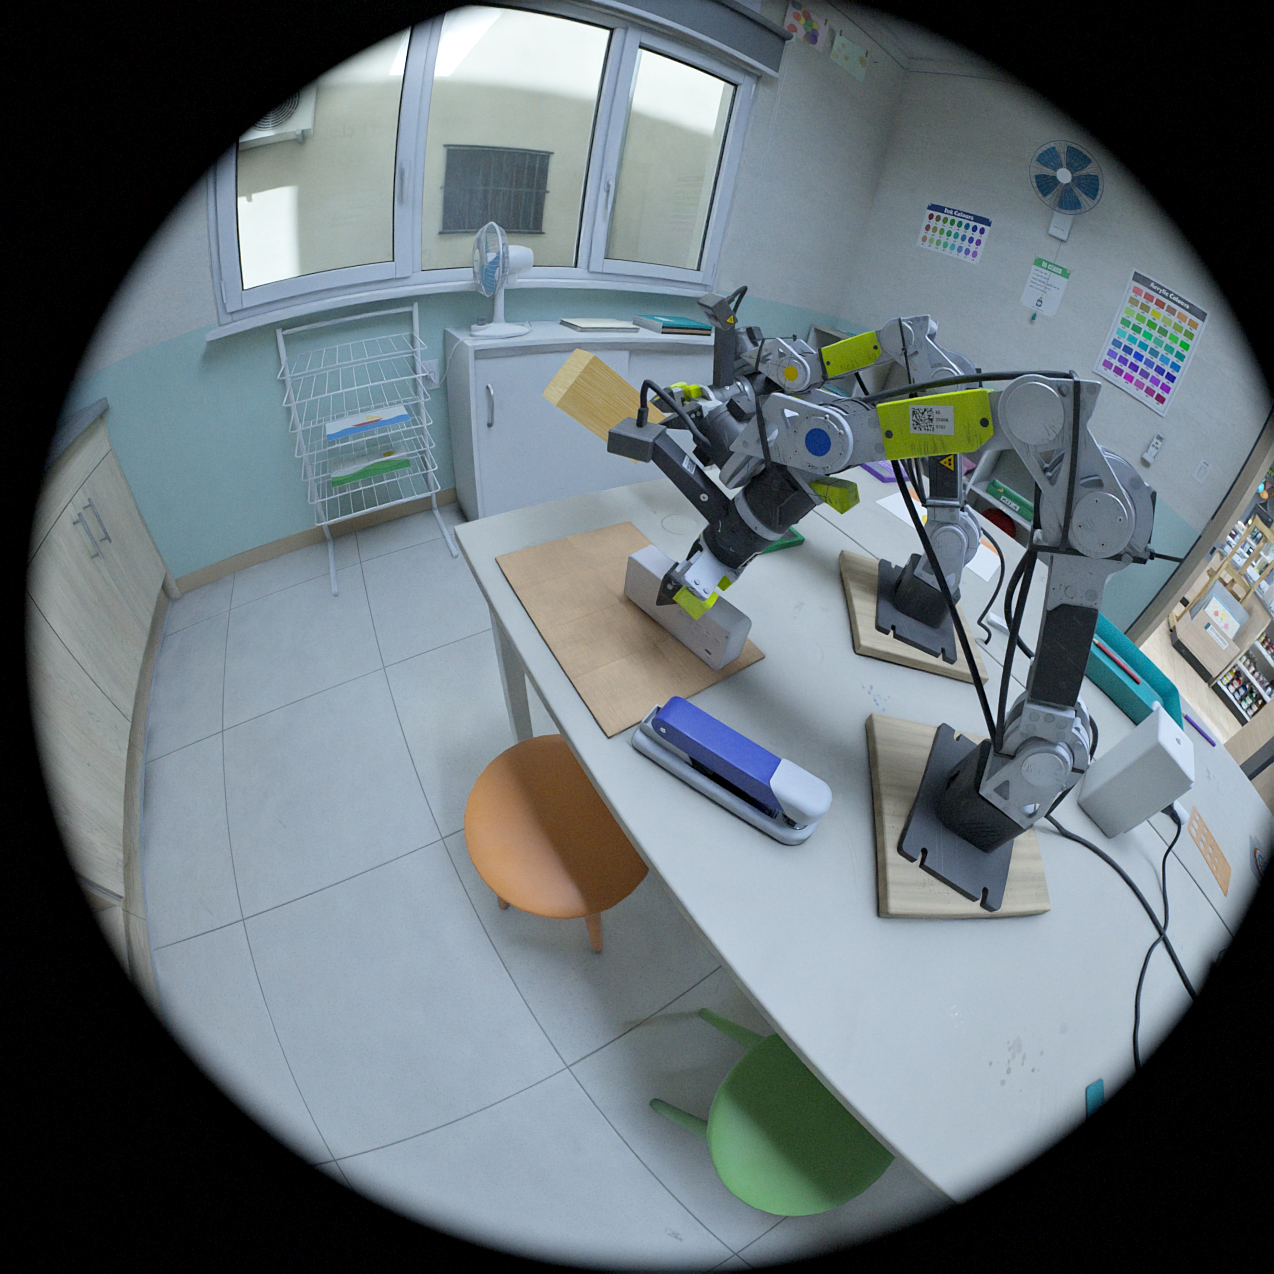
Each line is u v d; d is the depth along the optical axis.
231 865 0.712
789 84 1.167
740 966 0.283
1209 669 2.141
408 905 0.809
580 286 1.492
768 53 0.967
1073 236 1.168
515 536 0.604
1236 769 0.501
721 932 0.301
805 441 0.303
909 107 1.362
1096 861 0.359
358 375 1.294
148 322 0.622
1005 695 0.279
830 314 2.453
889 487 0.989
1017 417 0.198
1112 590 1.715
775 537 0.393
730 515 0.398
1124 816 0.360
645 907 0.925
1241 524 3.268
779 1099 0.371
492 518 0.627
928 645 0.544
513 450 1.548
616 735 0.416
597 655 0.474
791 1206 0.252
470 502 1.696
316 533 1.560
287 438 1.251
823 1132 0.334
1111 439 1.490
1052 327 1.511
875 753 0.425
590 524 0.652
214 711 0.972
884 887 0.326
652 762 0.402
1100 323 1.291
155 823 0.677
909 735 0.443
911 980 0.277
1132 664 0.661
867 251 2.132
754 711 0.462
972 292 1.770
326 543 1.597
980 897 0.315
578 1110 0.571
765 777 0.344
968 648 0.310
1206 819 0.403
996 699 0.534
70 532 0.525
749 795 0.375
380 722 1.118
